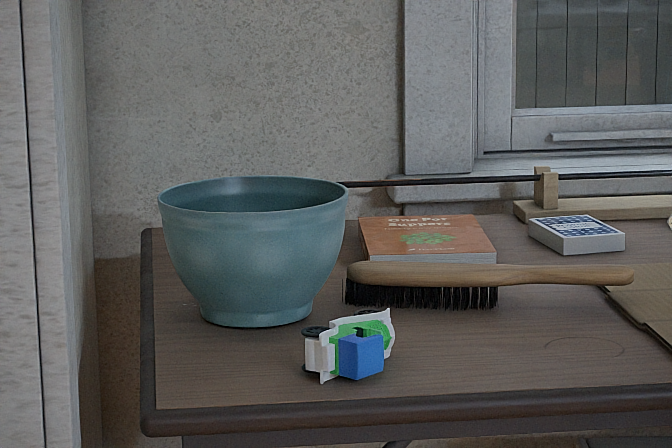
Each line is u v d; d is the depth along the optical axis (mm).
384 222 1587
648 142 1914
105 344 1800
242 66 1749
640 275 1420
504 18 1858
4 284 911
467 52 1760
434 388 1140
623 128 1906
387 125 1784
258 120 1765
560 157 1883
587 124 1900
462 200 1753
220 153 1768
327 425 1112
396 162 1795
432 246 1483
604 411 1136
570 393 1132
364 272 1347
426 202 1752
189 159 1765
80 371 1380
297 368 1190
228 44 1742
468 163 1788
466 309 1344
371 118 1780
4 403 927
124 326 1798
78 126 1522
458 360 1204
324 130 1776
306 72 1759
